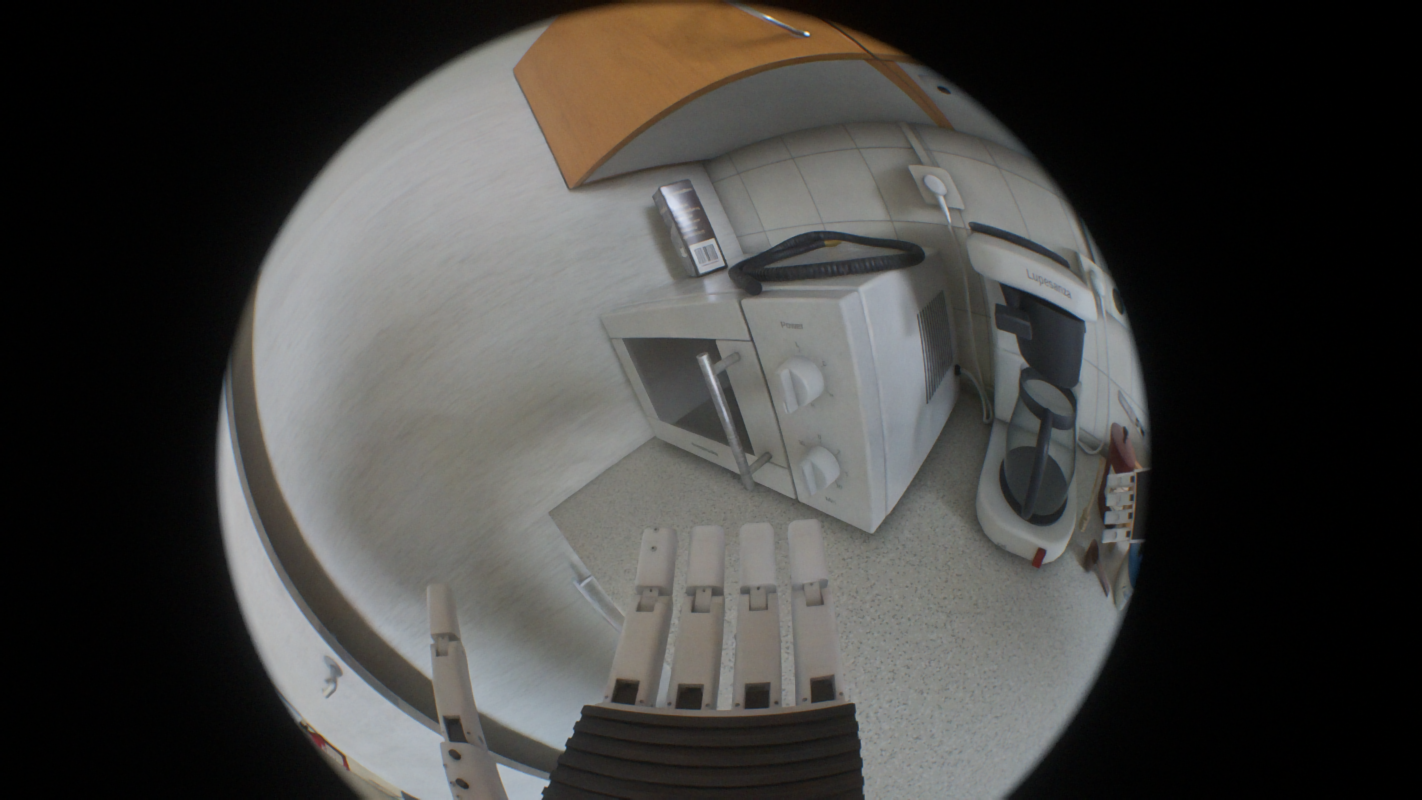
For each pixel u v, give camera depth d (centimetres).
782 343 31.0
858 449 30.9
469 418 53.9
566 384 62.2
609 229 56.8
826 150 38.0
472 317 49.1
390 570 49.2
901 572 32.0
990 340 38.6
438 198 35.2
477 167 36.5
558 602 72.5
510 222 46.3
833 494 37.7
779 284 31.8
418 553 52.7
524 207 46.5
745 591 13.9
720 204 66.6
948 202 25.9
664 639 12.5
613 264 59.7
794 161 45.1
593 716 8.0
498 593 64.2
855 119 25.8
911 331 30.6
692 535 15.5
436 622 11.3
